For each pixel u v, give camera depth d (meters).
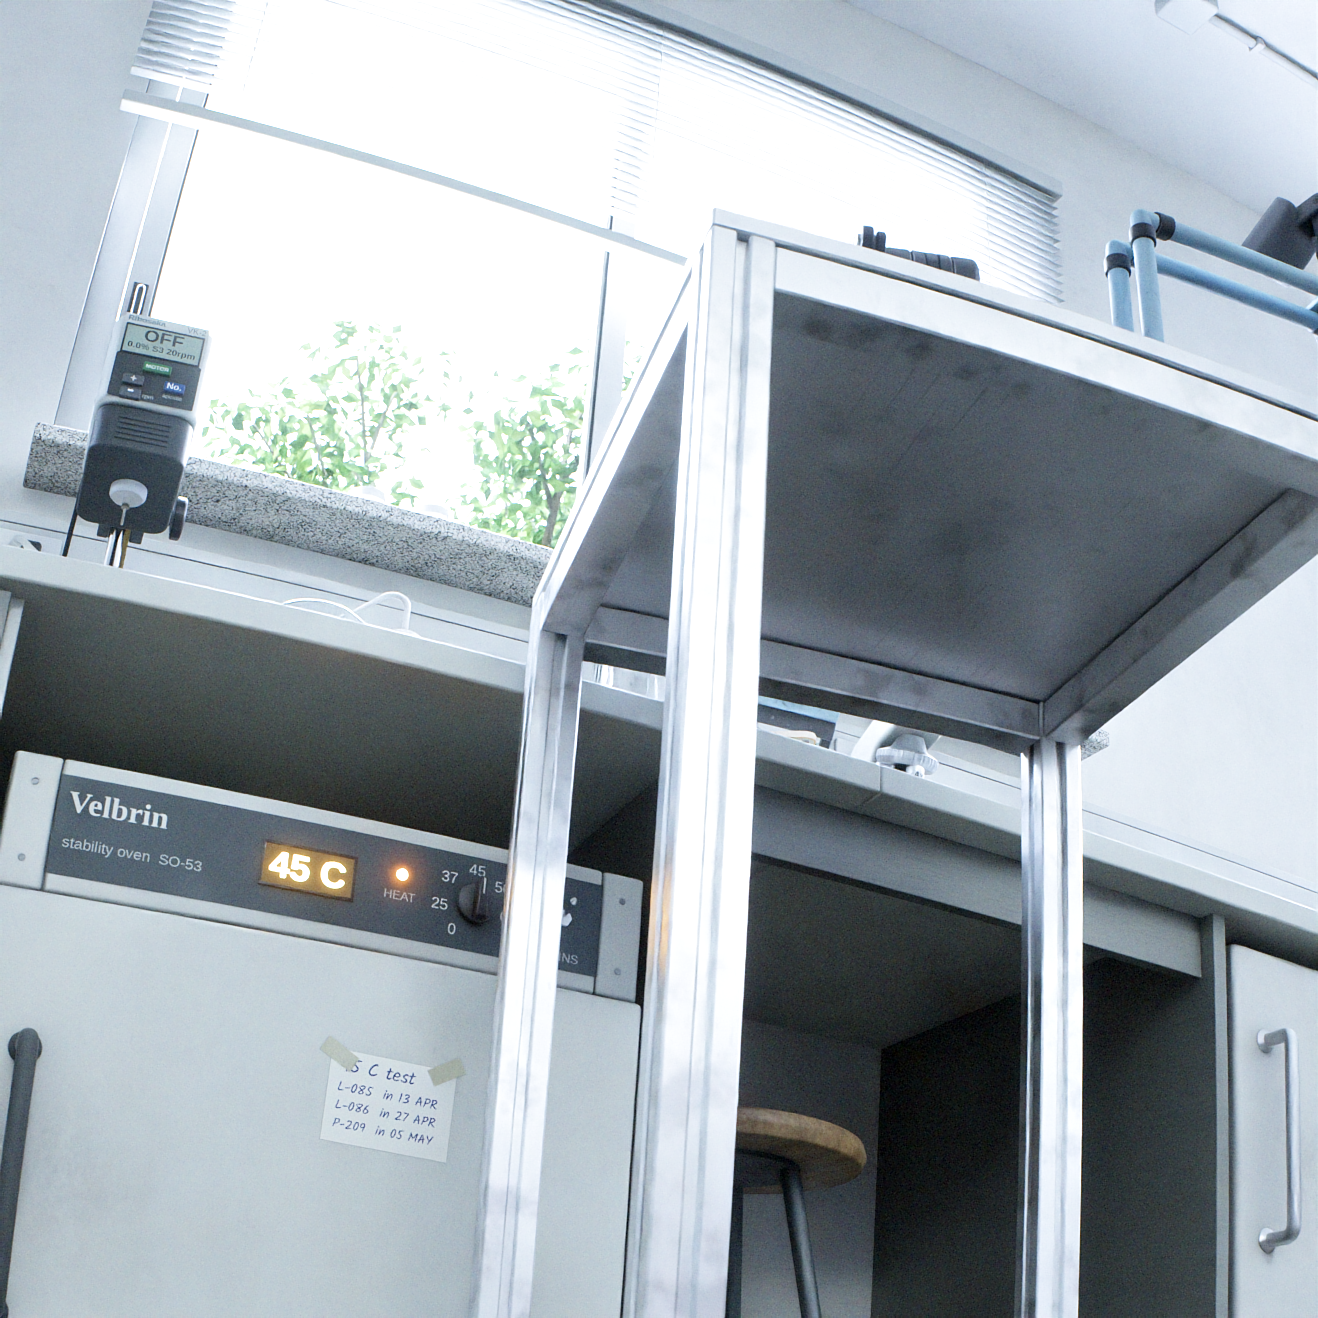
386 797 1.626
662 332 0.993
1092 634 1.317
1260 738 2.848
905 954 1.969
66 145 2.039
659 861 0.852
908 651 1.377
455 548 2.116
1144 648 1.269
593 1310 1.395
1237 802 2.798
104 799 1.283
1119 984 1.885
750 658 0.852
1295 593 2.952
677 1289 0.798
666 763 0.859
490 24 2.303
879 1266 2.291
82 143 2.049
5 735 1.506
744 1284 2.220
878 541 1.216
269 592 2.055
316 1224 1.305
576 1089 1.410
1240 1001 1.749
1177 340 2.923
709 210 2.453
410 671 1.367
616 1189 1.415
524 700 1.340
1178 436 0.989
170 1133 1.265
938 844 1.625
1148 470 1.085
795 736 1.565
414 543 2.107
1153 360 0.967
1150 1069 1.820
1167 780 2.730
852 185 2.589
